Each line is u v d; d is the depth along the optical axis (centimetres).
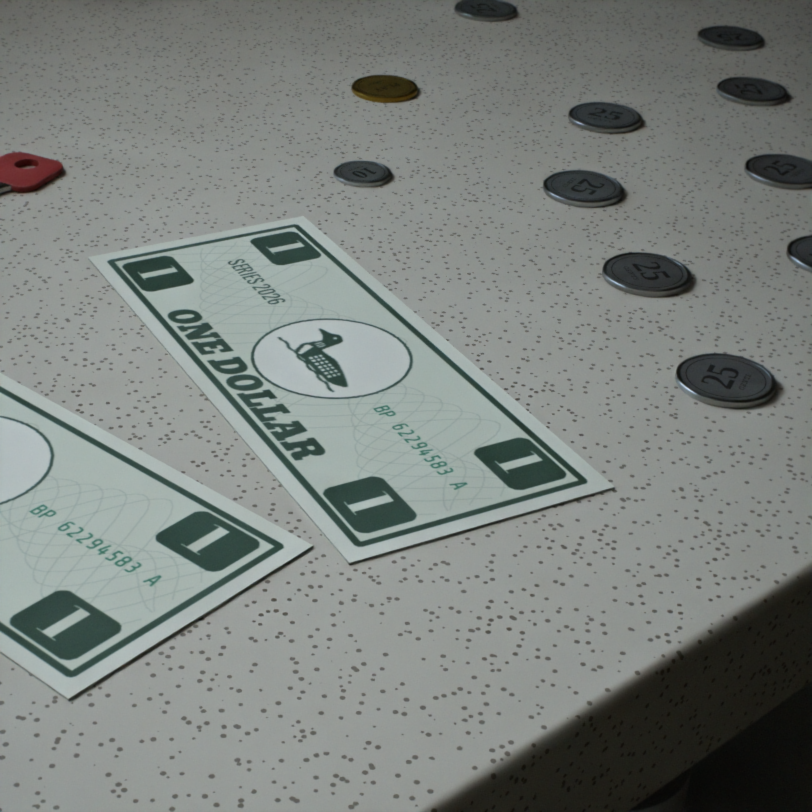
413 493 35.5
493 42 60.6
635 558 33.8
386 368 40.1
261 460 36.5
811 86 57.5
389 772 28.4
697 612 32.4
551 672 30.7
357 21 62.3
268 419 37.9
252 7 63.4
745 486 36.2
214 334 41.3
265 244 45.7
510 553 33.9
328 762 28.6
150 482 35.7
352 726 29.4
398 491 35.6
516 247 46.1
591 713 30.0
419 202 48.5
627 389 39.6
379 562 33.5
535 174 50.4
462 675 30.6
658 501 35.6
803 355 41.2
